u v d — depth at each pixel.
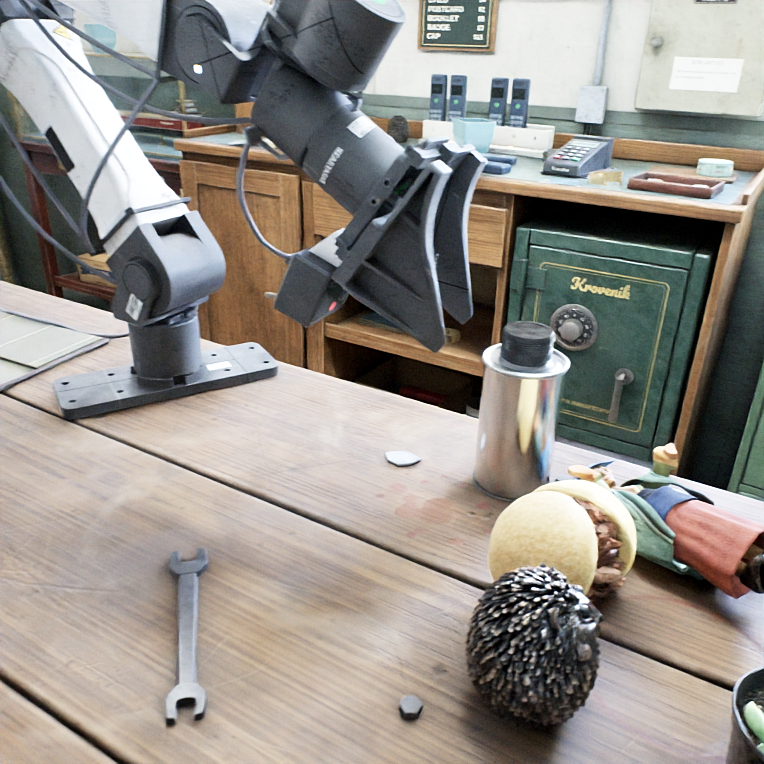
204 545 0.471
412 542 0.478
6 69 0.596
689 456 1.899
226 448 0.580
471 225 1.663
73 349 0.731
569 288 1.618
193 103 2.377
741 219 1.366
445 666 0.385
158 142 2.551
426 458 0.573
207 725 0.350
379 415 0.635
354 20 0.430
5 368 0.696
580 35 1.848
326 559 0.461
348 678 0.377
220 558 0.460
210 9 0.469
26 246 3.442
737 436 2.018
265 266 2.046
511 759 0.337
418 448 0.586
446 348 1.946
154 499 0.516
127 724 0.349
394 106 2.184
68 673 0.376
